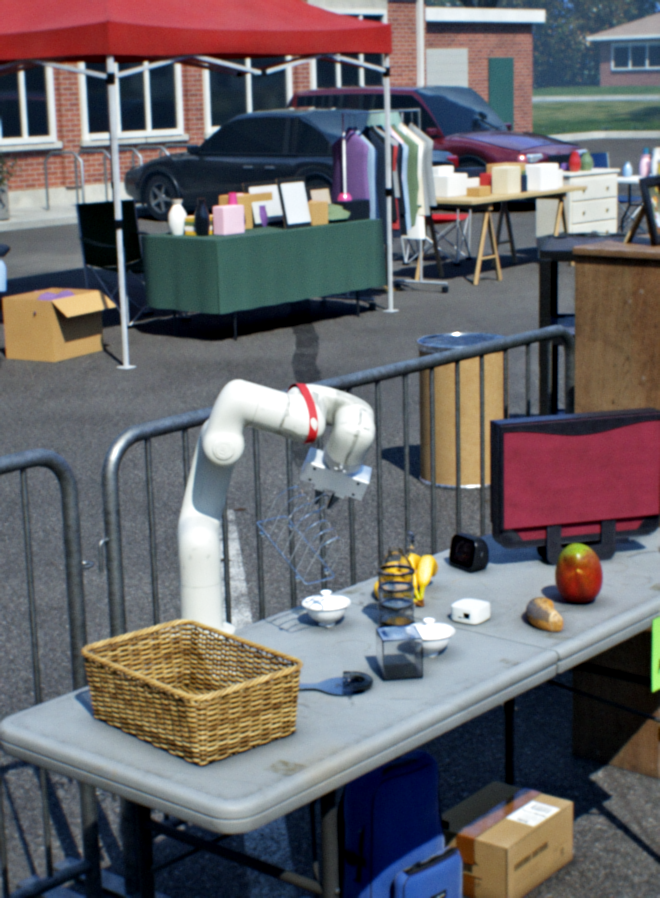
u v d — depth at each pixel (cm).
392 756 288.2
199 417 384.7
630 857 401.2
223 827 261.5
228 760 278.0
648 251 417.3
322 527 426.4
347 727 290.8
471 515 715.1
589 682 454.1
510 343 480.8
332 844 287.6
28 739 290.1
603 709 452.7
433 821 367.4
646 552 391.2
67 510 357.4
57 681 529.3
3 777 457.0
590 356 435.1
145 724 284.3
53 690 521.5
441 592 365.1
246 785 268.0
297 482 781.3
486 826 385.4
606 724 452.9
